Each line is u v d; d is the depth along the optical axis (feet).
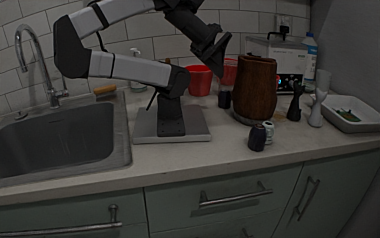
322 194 1.798
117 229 1.994
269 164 1.466
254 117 1.664
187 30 1.448
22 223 1.947
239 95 1.659
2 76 2.872
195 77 2.245
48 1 2.265
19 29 1.869
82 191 1.608
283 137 1.557
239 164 1.467
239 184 1.676
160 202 1.783
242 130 1.731
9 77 2.893
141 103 2.497
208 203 1.602
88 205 1.794
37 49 2.407
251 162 1.456
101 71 1.438
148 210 1.840
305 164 1.545
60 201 1.764
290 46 1.790
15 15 2.337
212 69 1.595
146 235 2.060
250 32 2.451
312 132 1.538
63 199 1.750
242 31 2.459
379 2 0.830
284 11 2.154
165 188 1.688
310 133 1.532
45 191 1.606
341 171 1.598
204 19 2.413
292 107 1.667
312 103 1.958
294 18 2.187
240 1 2.187
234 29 2.456
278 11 2.175
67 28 1.156
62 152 3.169
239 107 1.719
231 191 1.723
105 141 3.072
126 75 1.525
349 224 2.173
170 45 2.675
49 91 2.746
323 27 1.941
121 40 2.645
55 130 2.968
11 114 3.212
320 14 1.882
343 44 1.701
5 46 2.596
